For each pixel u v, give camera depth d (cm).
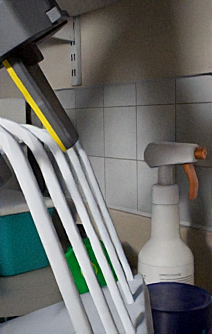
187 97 76.5
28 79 25.9
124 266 38.6
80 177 32.7
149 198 85.8
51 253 15.7
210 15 72.7
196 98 75.0
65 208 21.4
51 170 21.5
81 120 101.3
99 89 95.3
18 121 113.1
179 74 78.8
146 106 84.5
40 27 24.5
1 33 24.2
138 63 86.7
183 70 78.0
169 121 80.2
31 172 15.7
